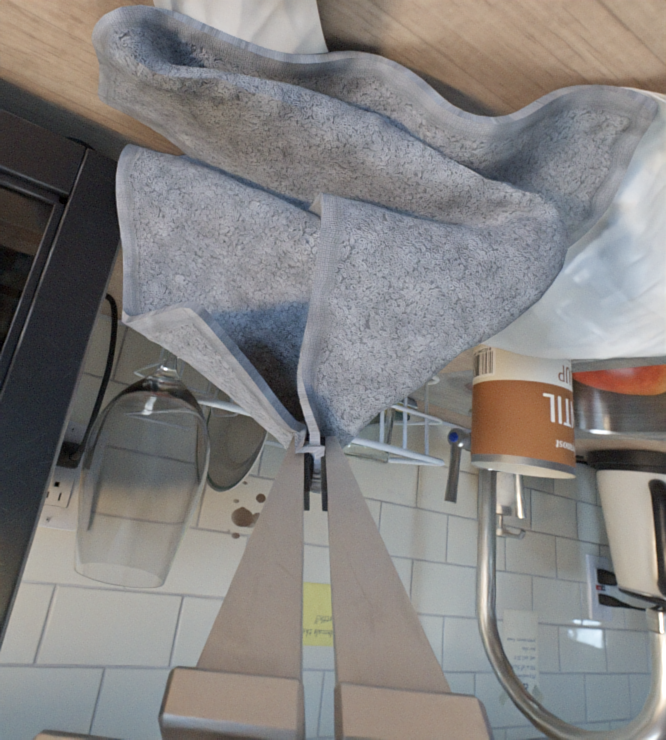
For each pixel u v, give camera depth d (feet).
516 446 1.228
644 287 0.773
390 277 0.566
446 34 0.561
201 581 1.929
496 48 0.566
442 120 0.556
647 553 2.429
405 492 2.527
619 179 0.651
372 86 0.609
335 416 0.638
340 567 0.435
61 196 0.753
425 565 2.486
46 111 0.828
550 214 0.581
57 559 1.708
